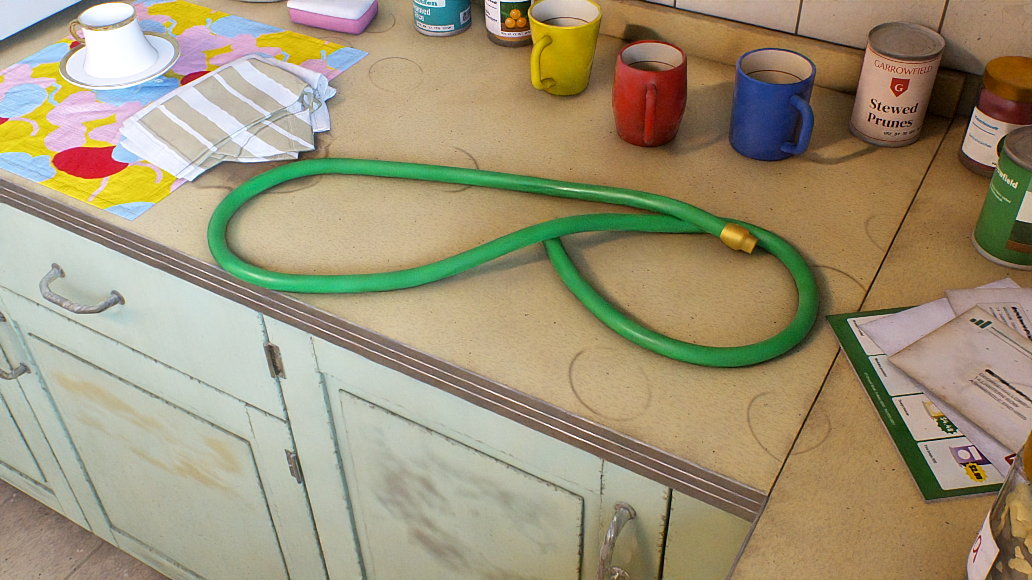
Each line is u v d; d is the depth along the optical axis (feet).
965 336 2.782
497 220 3.272
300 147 3.585
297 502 3.878
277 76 3.798
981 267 3.044
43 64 4.132
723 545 2.673
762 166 3.474
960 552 2.291
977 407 2.586
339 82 3.975
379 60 4.105
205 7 4.504
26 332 4.332
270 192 3.418
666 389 2.692
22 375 4.603
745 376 2.722
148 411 4.121
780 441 2.548
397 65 4.070
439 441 3.104
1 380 4.785
